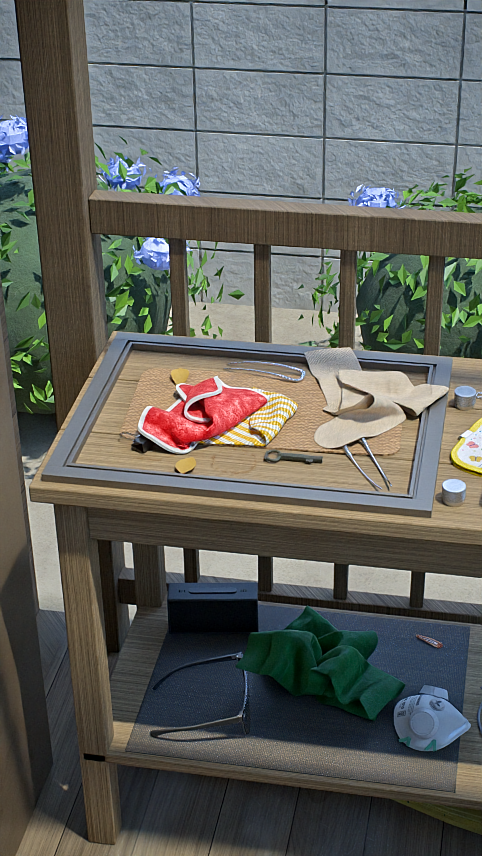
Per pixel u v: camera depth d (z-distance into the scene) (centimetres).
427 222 219.5
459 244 220.4
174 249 230.4
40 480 198.6
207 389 208.8
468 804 216.3
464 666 240.3
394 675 238.7
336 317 479.0
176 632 247.5
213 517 194.4
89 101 224.3
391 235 221.7
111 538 203.3
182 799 243.7
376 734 227.5
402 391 214.3
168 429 204.0
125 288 385.3
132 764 224.9
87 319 236.9
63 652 275.0
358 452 202.5
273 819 239.7
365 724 229.2
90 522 202.5
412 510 189.8
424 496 192.0
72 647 214.2
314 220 222.7
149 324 384.8
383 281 393.1
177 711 232.5
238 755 224.0
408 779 219.3
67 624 212.0
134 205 227.0
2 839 226.5
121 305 378.5
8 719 224.2
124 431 208.0
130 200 226.9
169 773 248.7
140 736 227.8
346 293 229.0
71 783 247.1
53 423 427.4
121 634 274.4
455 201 434.4
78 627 211.9
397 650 243.8
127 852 234.4
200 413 207.8
